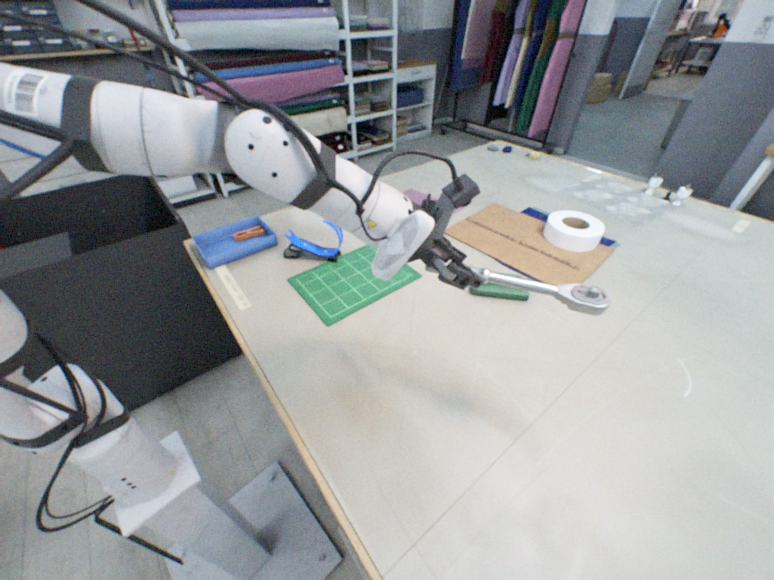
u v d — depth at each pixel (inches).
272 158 11.14
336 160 12.86
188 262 54.50
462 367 26.76
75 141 9.33
